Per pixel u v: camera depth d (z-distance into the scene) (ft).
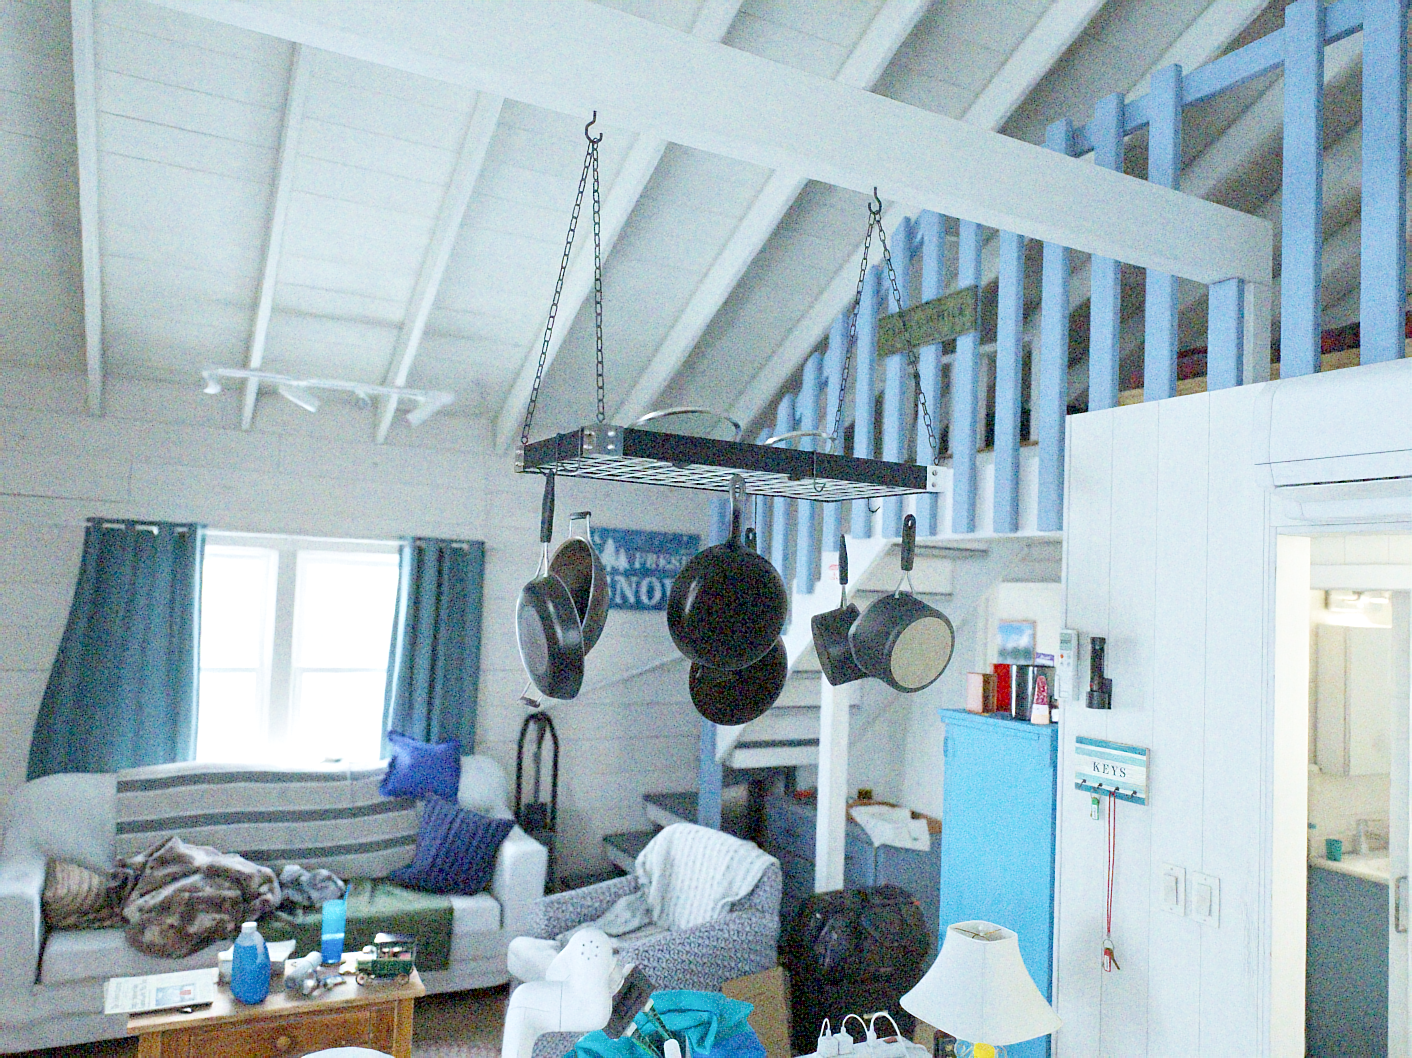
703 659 6.034
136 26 11.144
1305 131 8.802
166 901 13.092
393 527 17.872
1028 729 9.552
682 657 20.142
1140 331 19.129
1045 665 10.176
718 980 12.523
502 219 14.520
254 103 12.221
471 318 16.255
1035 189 8.187
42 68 11.384
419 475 18.103
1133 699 8.567
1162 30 13.588
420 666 17.628
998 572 15.339
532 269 15.515
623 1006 6.539
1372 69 8.330
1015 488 11.668
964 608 15.943
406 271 15.098
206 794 15.206
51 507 15.533
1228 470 7.919
